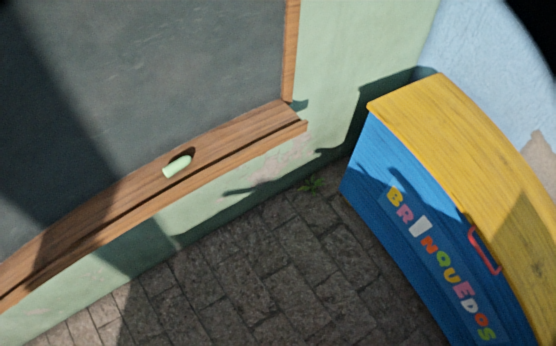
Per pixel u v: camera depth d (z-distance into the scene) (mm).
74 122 391
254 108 627
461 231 591
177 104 498
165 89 454
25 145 354
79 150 440
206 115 564
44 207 478
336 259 1000
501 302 524
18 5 187
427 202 667
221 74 495
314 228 1049
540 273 459
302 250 1018
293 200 1097
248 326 919
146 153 552
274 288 966
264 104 634
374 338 879
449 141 617
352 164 898
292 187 1120
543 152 546
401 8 565
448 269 692
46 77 298
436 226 672
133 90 417
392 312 912
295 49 523
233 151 583
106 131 448
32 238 513
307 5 453
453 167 583
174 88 463
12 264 490
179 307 945
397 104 665
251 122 614
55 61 289
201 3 348
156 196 546
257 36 459
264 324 917
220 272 993
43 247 506
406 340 866
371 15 549
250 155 582
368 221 984
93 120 413
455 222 599
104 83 372
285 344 888
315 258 1005
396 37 669
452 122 645
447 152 602
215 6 364
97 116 412
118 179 560
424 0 565
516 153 609
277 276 982
